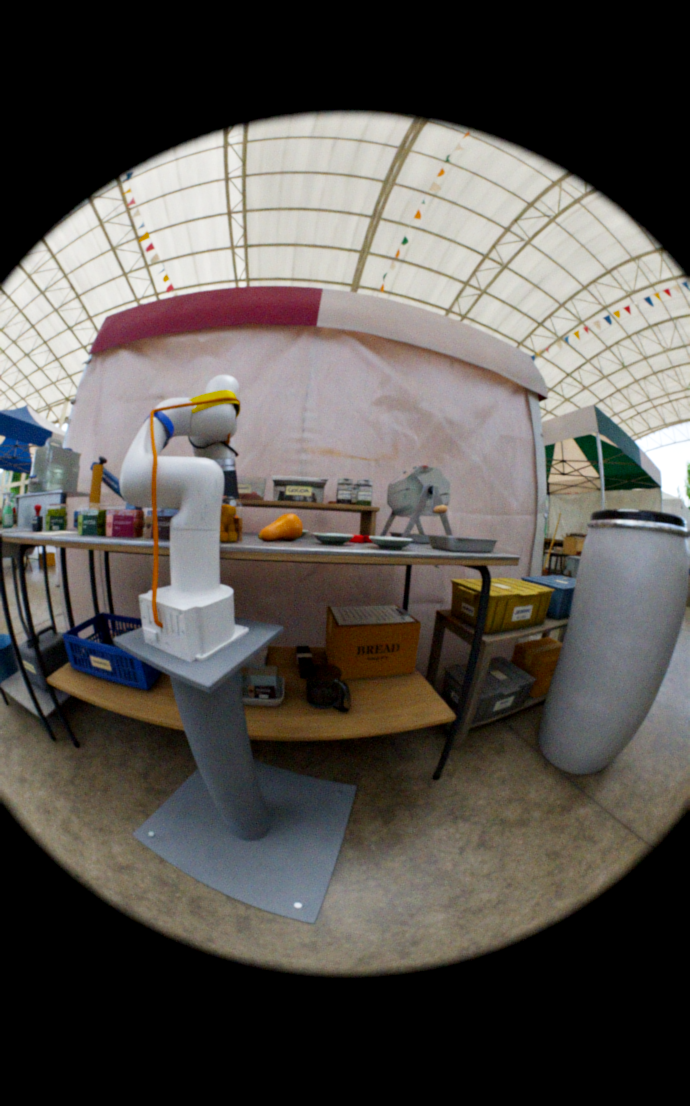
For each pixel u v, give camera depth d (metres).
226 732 0.344
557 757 0.547
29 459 2.864
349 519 1.189
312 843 0.388
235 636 0.381
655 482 2.326
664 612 0.348
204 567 0.343
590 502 3.956
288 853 0.342
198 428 0.431
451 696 1.005
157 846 0.219
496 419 1.302
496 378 1.276
